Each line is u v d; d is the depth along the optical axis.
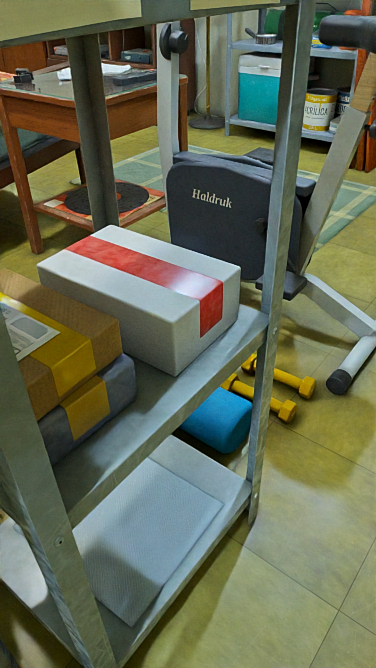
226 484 0.880
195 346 0.567
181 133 1.577
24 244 1.865
